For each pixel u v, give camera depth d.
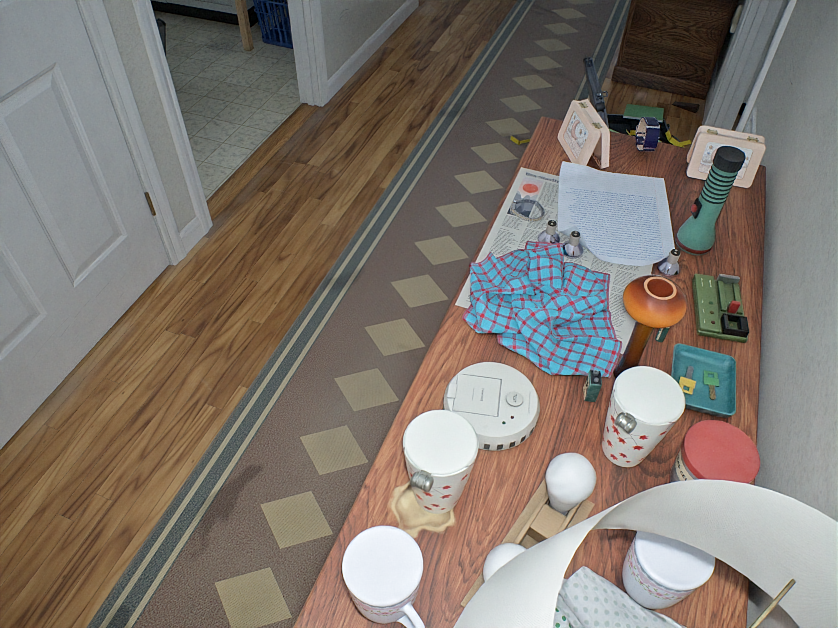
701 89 3.057
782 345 0.977
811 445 0.760
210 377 1.960
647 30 2.970
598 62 3.322
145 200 2.058
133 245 2.064
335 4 2.857
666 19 2.904
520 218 1.233
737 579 0.779
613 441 0.848
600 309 1.040
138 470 1.748
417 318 2.125
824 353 0.803
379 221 2.450
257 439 1.815
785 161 1.279
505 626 0.365
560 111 2.992
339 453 1.788
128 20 1.769
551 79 3.193
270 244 2.363
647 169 1.347
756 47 2.588
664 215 1.244
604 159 1.321
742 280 1.129
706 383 0.971
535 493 0.852
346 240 2.381
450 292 2.205
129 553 1.594
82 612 1.495
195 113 2.961
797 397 0.852
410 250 2.344
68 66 1.629
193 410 1.880
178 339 2.059
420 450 0.741
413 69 3.259
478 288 1.093
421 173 2.656
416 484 0.720
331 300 2.175
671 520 0.472
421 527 0.823
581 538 0.339
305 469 1.754
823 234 0.933
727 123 2.852
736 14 2.636
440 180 2.625
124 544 1.609
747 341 1.035
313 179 2.628
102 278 1.972
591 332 1.040
